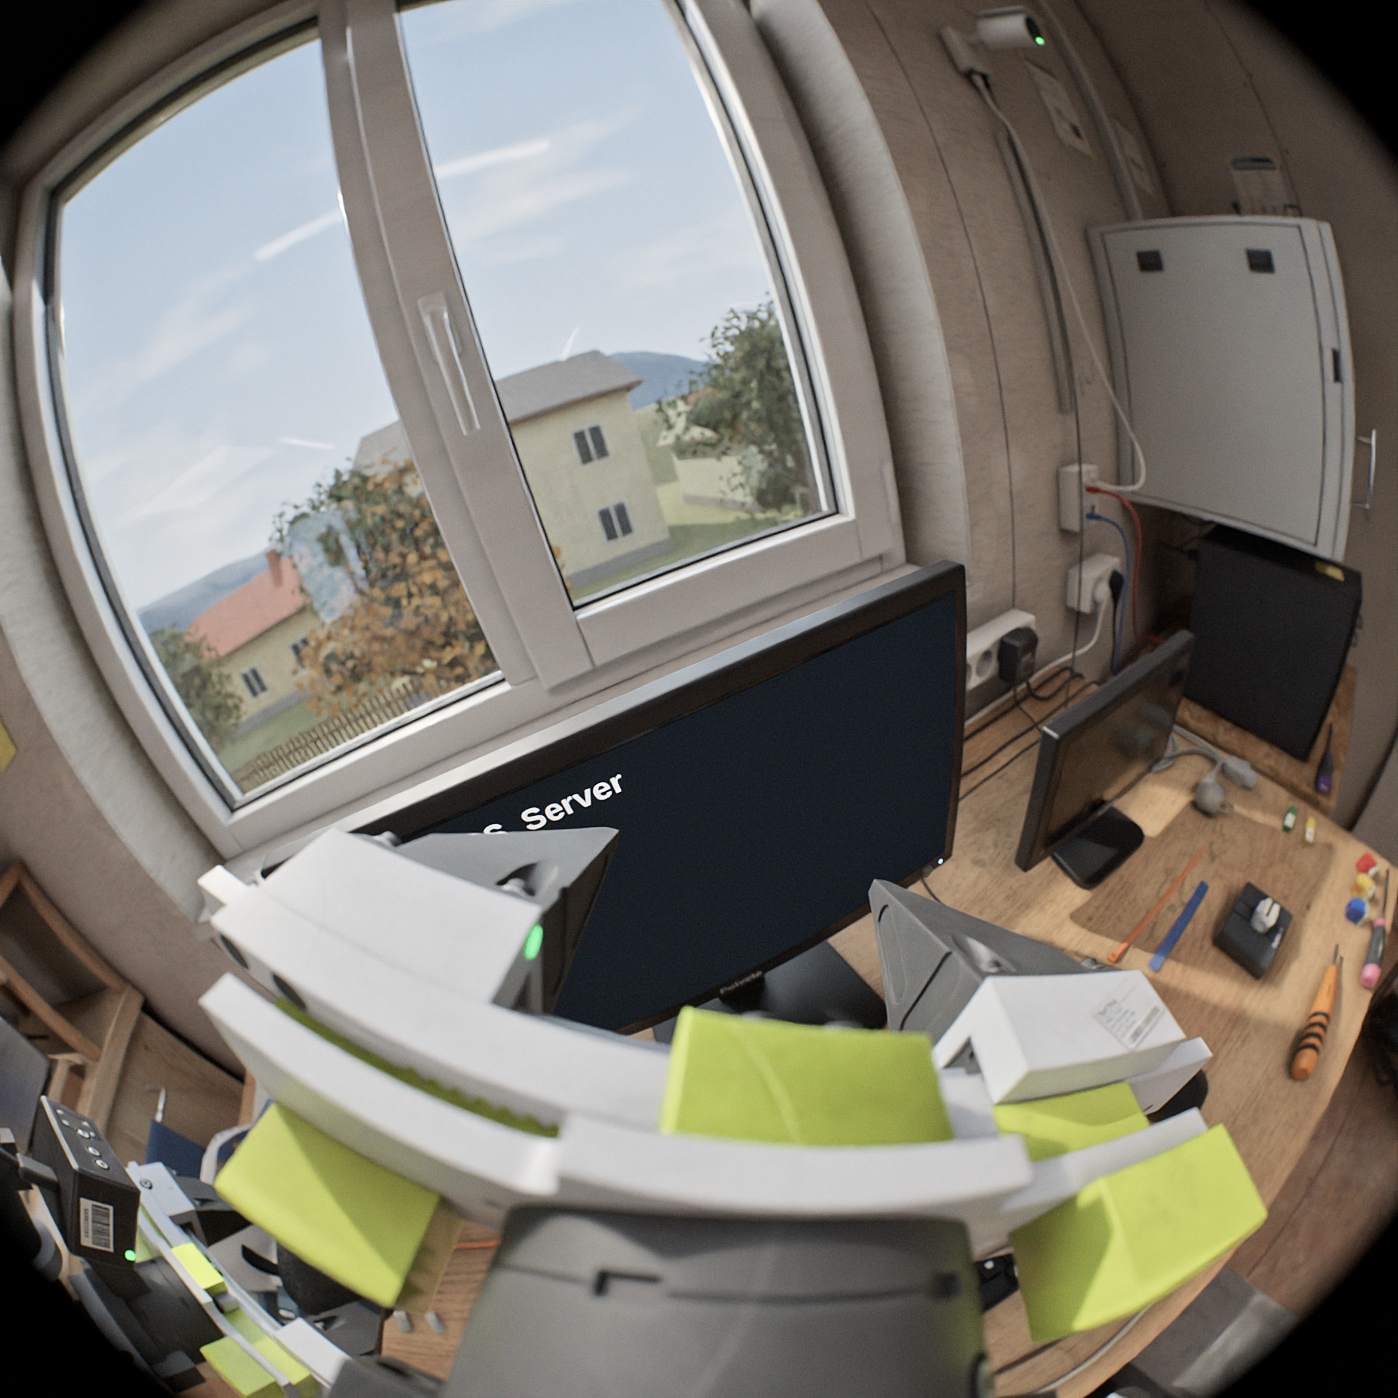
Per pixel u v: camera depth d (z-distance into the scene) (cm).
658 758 23.8
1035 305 44.7
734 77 29.4
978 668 60.5
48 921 21.8
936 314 41.5
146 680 37.0
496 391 42.8
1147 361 46.8
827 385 51.8
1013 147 31.6
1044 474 55.8
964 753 60.1
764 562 57.4
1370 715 44.3
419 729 52.2
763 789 27.1
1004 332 44.8
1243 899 25.0
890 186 34.4
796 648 24.3
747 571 57.1
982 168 33.8
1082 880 37.6
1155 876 34.5
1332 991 11.6
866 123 29.9
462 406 35.7
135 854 30.3
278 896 5.2
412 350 36.7
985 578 58.2
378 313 33.5
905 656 27.3
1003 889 41.9
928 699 29.5
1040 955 7.7
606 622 53.4
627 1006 31.2
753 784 26.6
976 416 48.1
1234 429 37.9
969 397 46.8
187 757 41.9
